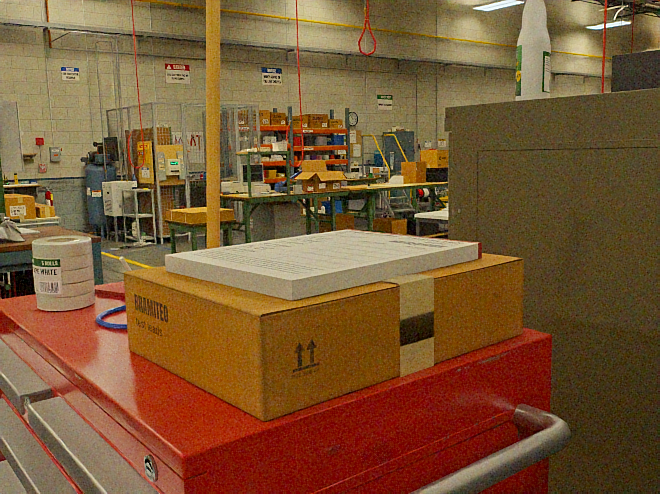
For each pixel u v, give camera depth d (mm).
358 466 579
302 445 537
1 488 929
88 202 11174
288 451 529
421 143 16506
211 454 484
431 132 16686
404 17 15709
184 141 10313
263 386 519
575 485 1084
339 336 565
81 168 11420
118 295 1001
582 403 1056
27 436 863
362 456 581
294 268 606
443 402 642
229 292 592
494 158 1139
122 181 10840
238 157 10940
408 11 15768
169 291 628
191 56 12462
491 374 685
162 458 502
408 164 9643
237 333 538
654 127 916
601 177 987
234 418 534
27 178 10898
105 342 761
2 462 1008
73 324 846
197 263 659
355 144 15159
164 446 495
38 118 10906
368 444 584
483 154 1157
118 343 755
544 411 700
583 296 1033
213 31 1135
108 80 11549
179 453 476
